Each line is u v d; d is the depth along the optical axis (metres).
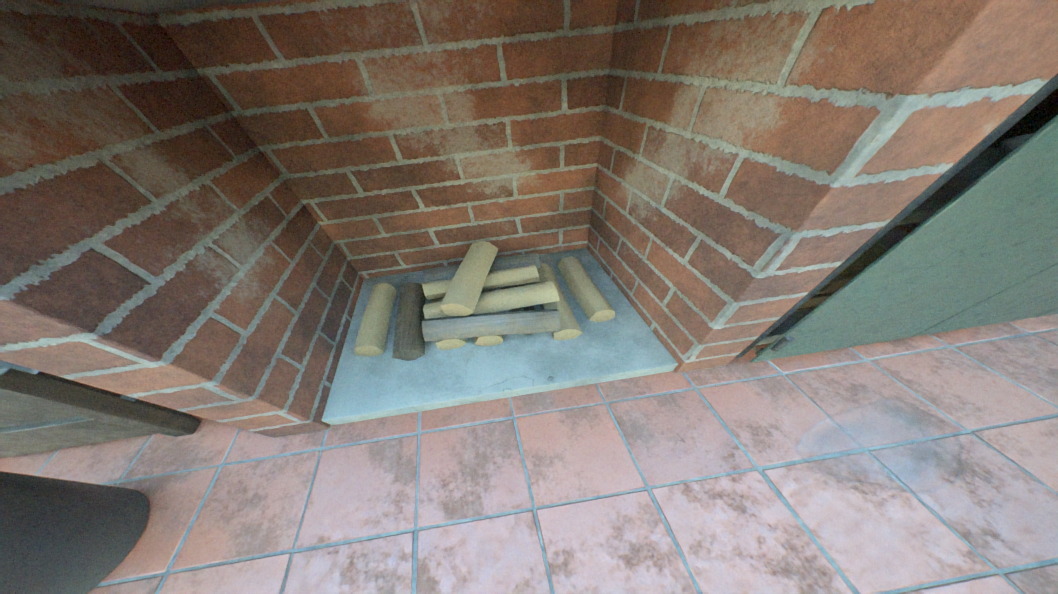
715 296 0.507
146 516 0.555
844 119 0.282
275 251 0.635
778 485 0.518
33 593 0.424
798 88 0.312
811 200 0.327
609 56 0.628
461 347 0.761
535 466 0.573
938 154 0.289
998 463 0.516
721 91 0.399
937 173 0.308
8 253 0.278
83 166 0.350
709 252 0.494
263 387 0.517
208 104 0.558
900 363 0.674
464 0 0.531
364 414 0.644
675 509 0.504
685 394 0.660
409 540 0.501
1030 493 0.482
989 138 0.282
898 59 0.240
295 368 0.604
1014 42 0.216
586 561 0.463
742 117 0.380
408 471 0.585
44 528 0.431
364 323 0.782
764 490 0.514
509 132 0.721
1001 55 0.222
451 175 0.786
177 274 0.423
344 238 0.895
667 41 0.467
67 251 0.318
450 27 0.557
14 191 0.291
